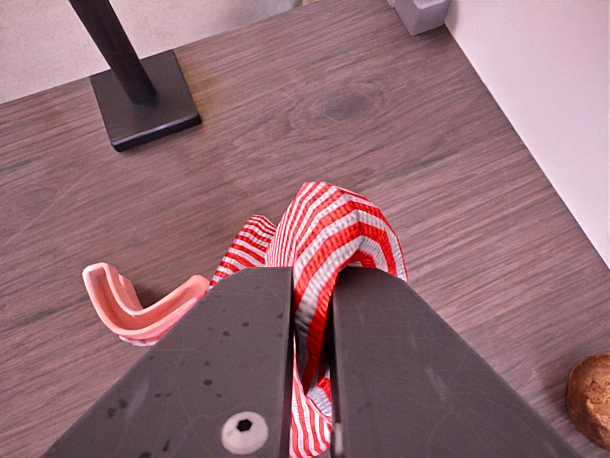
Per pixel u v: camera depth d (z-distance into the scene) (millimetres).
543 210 287
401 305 86
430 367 71
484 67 313
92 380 255
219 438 59
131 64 269
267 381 68
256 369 71
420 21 321
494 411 64
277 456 57
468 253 278
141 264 277
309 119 311
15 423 248
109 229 285
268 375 69
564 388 251
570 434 244
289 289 90
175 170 299
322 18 341
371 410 63
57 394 253
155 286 273
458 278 273
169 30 950
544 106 273
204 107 315
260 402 65
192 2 913
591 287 270
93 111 315
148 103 302
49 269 277
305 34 336
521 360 257
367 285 92
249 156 302
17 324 266
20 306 269
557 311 266
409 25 330
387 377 69
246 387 67
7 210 290
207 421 62
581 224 281
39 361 259
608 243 266
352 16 341
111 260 278
